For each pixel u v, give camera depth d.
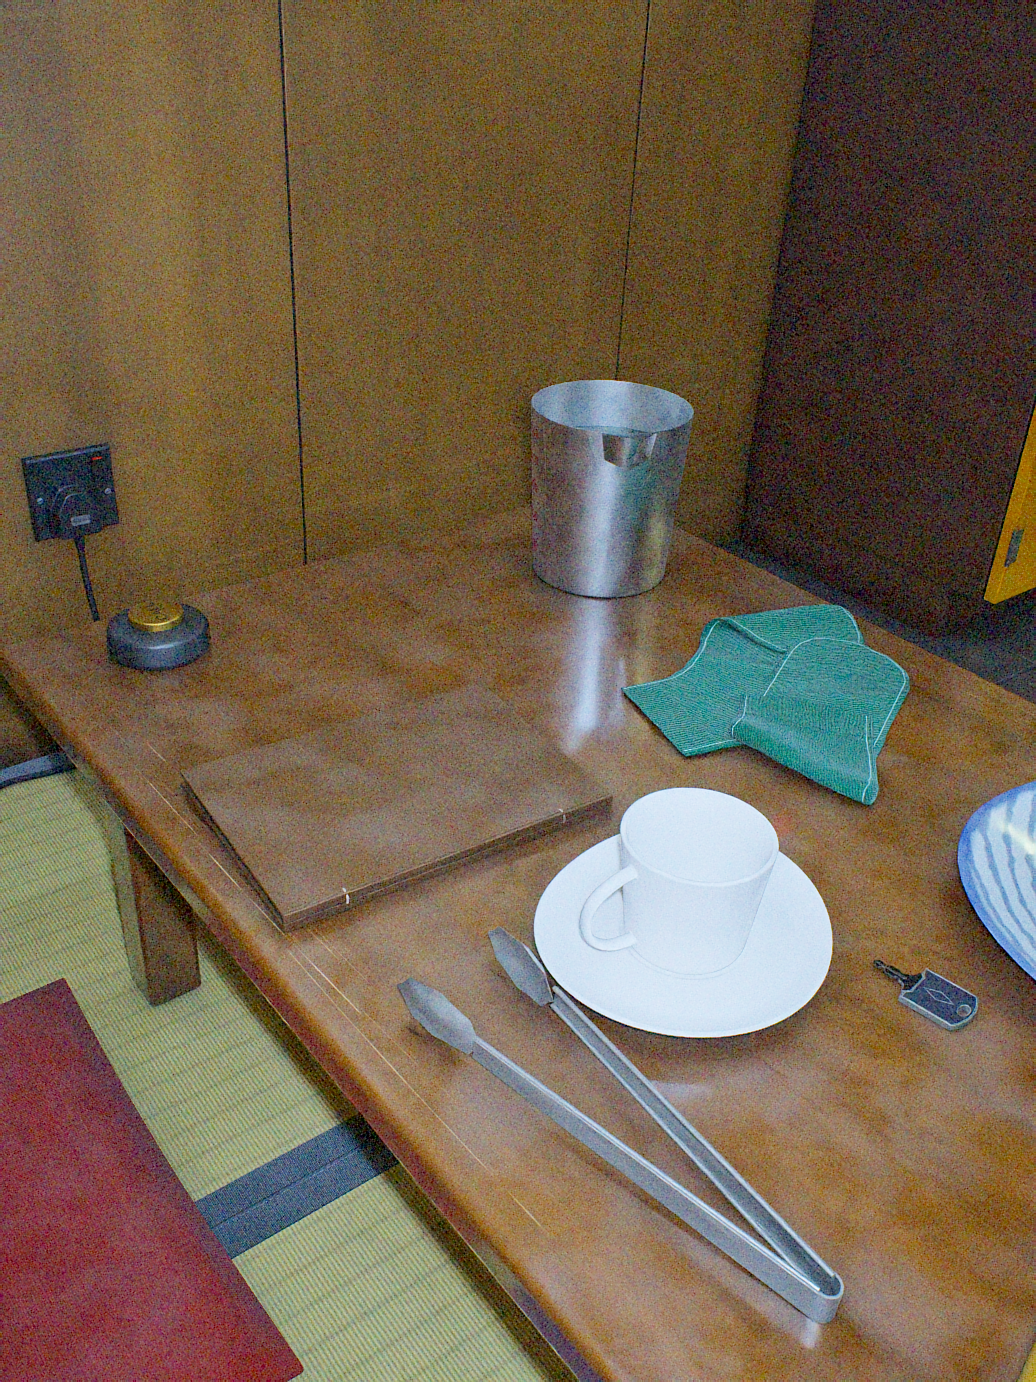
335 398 1.413
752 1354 0.493
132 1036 1.046
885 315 1.636
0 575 1.265
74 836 1.266
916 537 1.698
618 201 1.534
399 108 1.305
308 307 1.342
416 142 1.334
